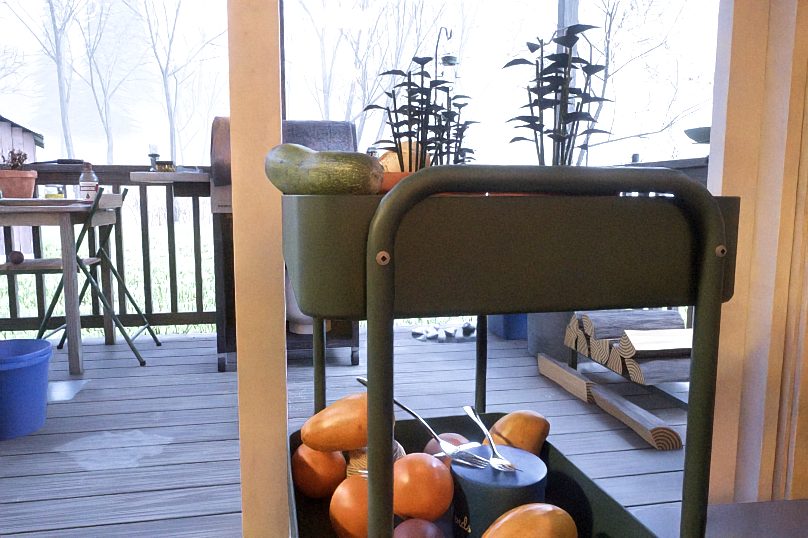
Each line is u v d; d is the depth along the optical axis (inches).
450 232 13.94
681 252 15.40
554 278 14.68
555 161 16.63
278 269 33.57
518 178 13.45
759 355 40.98
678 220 15.27
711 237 14.87
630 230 15.00
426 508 22.60
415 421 30.91
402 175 19.34
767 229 40.08
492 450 25.23
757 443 41.31
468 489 23.20
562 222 14.55
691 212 15.33
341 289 13.55
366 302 13.68
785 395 40.37
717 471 43.11
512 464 24.22
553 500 27.61
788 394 40.13
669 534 33.57
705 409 15.39
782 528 34.22
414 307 13.96
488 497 22.76
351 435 26.00
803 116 38.54
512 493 22.65
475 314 14.41
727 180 40.44
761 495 41.45
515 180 13.46
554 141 17.50
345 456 30.28
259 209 32.98
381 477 13.57
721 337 41.83
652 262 15.25
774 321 39.95
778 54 38.91
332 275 13.53
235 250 33.00
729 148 40.18
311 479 27.00
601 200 14.72
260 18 31.81
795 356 39.85
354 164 16.65
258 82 32.18
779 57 38.84
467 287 14.19
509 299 14.47
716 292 15.01
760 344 40.87
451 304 14.15
